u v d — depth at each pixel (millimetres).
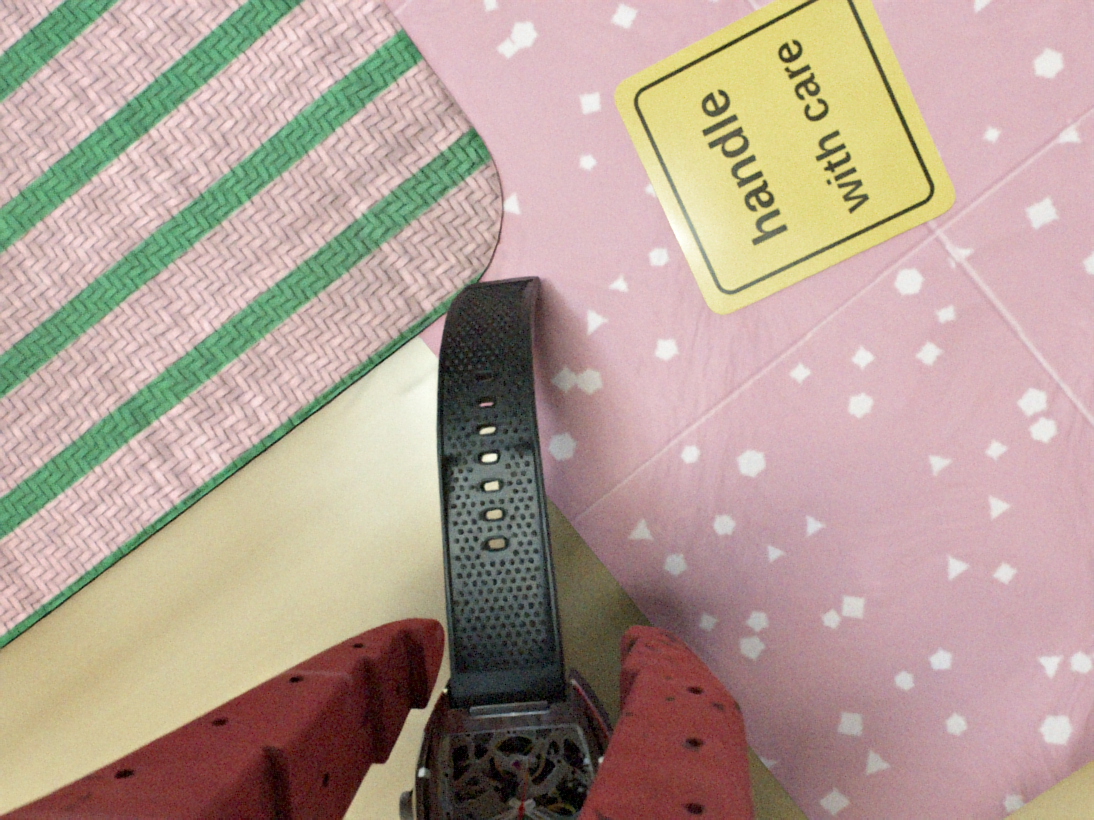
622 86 136
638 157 137
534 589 103
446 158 139
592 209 139
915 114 132
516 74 139
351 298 143
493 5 138
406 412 145
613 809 65
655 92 136
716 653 142
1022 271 132
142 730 154
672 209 137
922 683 139
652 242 138
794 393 137
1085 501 134
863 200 133
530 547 104
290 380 145
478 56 139
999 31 130
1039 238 131
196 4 142
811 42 132
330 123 141
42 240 148
